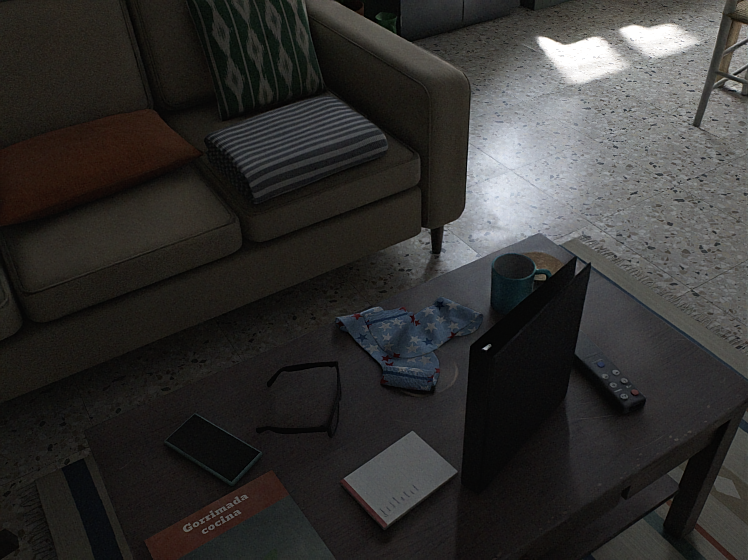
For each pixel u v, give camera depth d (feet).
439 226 6.955
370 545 3.404
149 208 5.651
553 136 9.237
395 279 7.155
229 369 4.315
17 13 5.906
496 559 3.326
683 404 3.983
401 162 6.221
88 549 4.992
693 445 4.107
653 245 7.425
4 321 5.011
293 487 3.666
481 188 8.360
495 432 3.375
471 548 3.373
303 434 3.923
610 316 4.547
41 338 5.342
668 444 3.782
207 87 6.927
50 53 6.119
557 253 5.057
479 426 3.274
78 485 5.401
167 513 3.574
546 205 8.048
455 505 3.552
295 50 6.739
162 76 6.724
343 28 7.039
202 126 6.726
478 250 7.466
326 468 3.748
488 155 8.928
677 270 7.104
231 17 6.407
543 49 11.378
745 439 5.500
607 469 3.678
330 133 5.921
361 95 6.957
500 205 8.080
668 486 4.690
